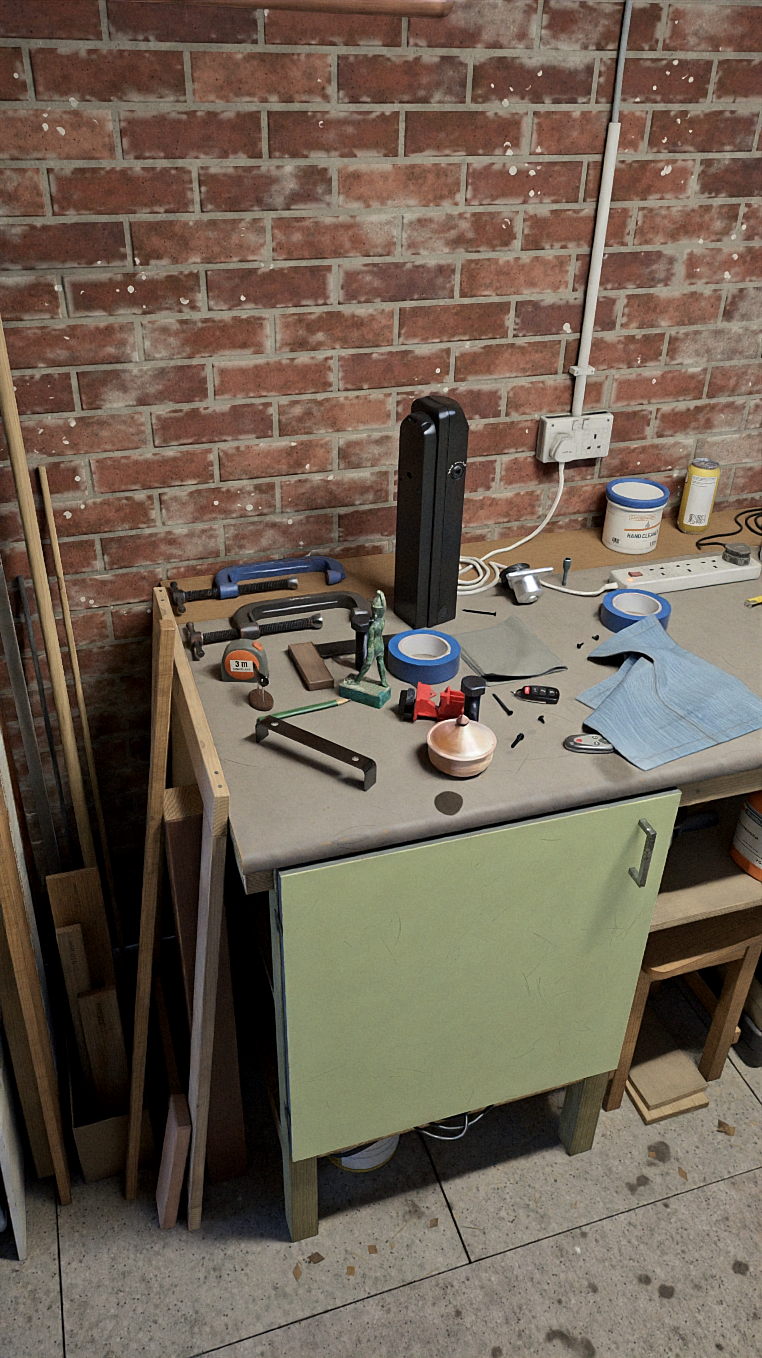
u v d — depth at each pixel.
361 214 1.681
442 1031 1.590
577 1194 1.904
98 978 1.949
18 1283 1.751
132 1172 1.833
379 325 1.785
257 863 1.288
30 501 1.678
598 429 1.997
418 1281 1.773
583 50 1.656
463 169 1.694
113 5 1.429
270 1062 1.838
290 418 1.825
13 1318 1.705
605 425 1.997
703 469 2.056
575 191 1.769
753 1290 1.768
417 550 1.689
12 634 1.810
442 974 1.514
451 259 1.767
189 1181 1.780
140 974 1.579
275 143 1.582
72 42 1.438
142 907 1.523
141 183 1.554
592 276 1.840
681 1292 1.762
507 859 1.424
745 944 1.852
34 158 1.495
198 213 1.603
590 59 1.665
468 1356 1.670
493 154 1.693
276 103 1.557
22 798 2.074
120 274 1.612
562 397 1.975
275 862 1.296
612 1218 1.867
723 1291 1.765
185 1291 1.745
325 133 1.597
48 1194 1.883
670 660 1.665
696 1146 1.991
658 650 1.665
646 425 2.069
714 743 1.502
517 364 1.908
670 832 1.506
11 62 1.426
